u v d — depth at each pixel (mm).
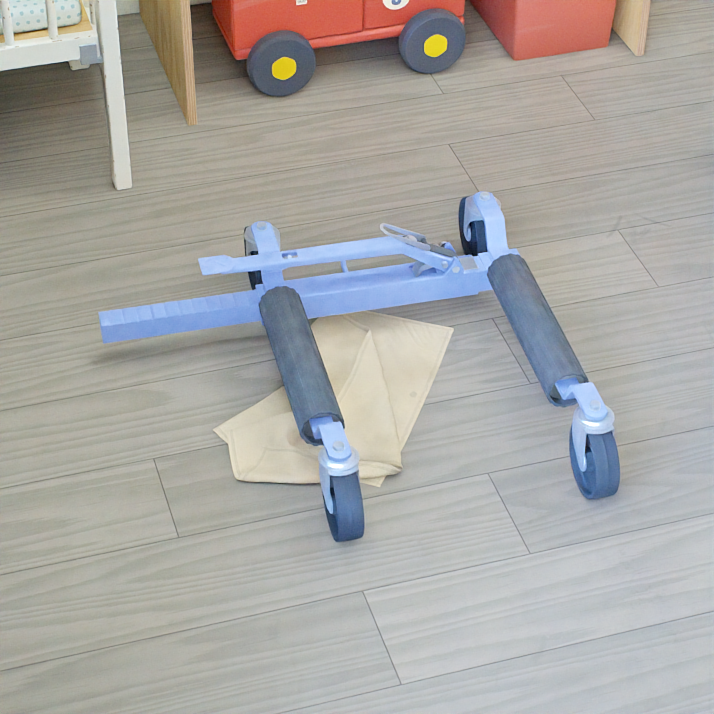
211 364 2918
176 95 3554
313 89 3590
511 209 3264
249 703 2372
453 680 2403
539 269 3122
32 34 3166
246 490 2688
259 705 2369
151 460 2739
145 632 2468
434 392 2865
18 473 2716
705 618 2491
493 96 3572
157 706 2367
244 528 2626
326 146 3427
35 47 3078
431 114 3518
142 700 2375
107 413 2823
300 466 2714
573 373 2711
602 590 2531
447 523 2635
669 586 2538
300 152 3410
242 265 2859
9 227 3216
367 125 3486
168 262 3135
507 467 2729
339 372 2899
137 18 3815
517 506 2663
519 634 2467
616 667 2421
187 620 2485
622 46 3729
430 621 2485
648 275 3110
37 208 3263
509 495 2681
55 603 2509
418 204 3276
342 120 3500
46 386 2874
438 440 2776
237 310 2903
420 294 2965
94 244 3176
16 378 2889
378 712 2360
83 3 3324
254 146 3426
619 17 3741
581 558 2580
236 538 2610
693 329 2993
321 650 2444
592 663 2427
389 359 2927
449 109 3533
